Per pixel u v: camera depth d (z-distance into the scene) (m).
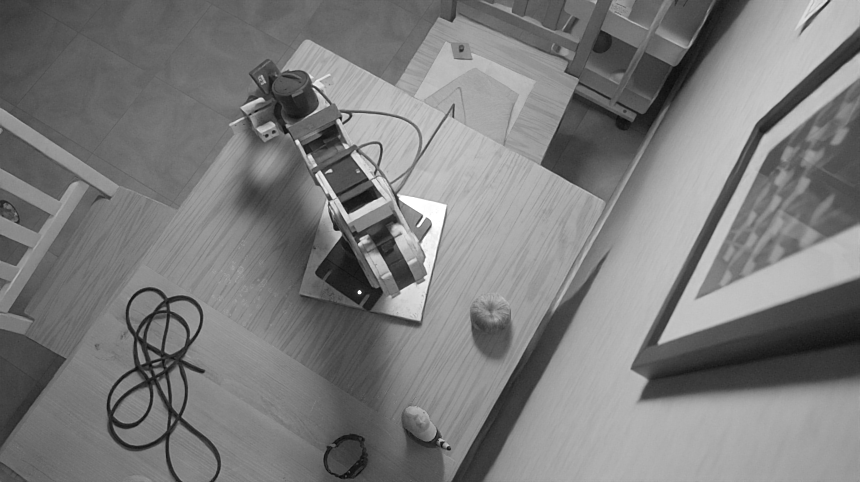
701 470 0.340
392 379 1.162
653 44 1.693
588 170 2.059
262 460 1.122
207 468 1.119
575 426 0.705
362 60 2.169
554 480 0.657
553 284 1.207
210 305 1.199
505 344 1.177
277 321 1.191
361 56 2.173
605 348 0.790
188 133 2.100
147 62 2.170
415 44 2.184
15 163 2.074
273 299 1.202
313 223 1.241
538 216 1.243
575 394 0.811
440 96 1.616
